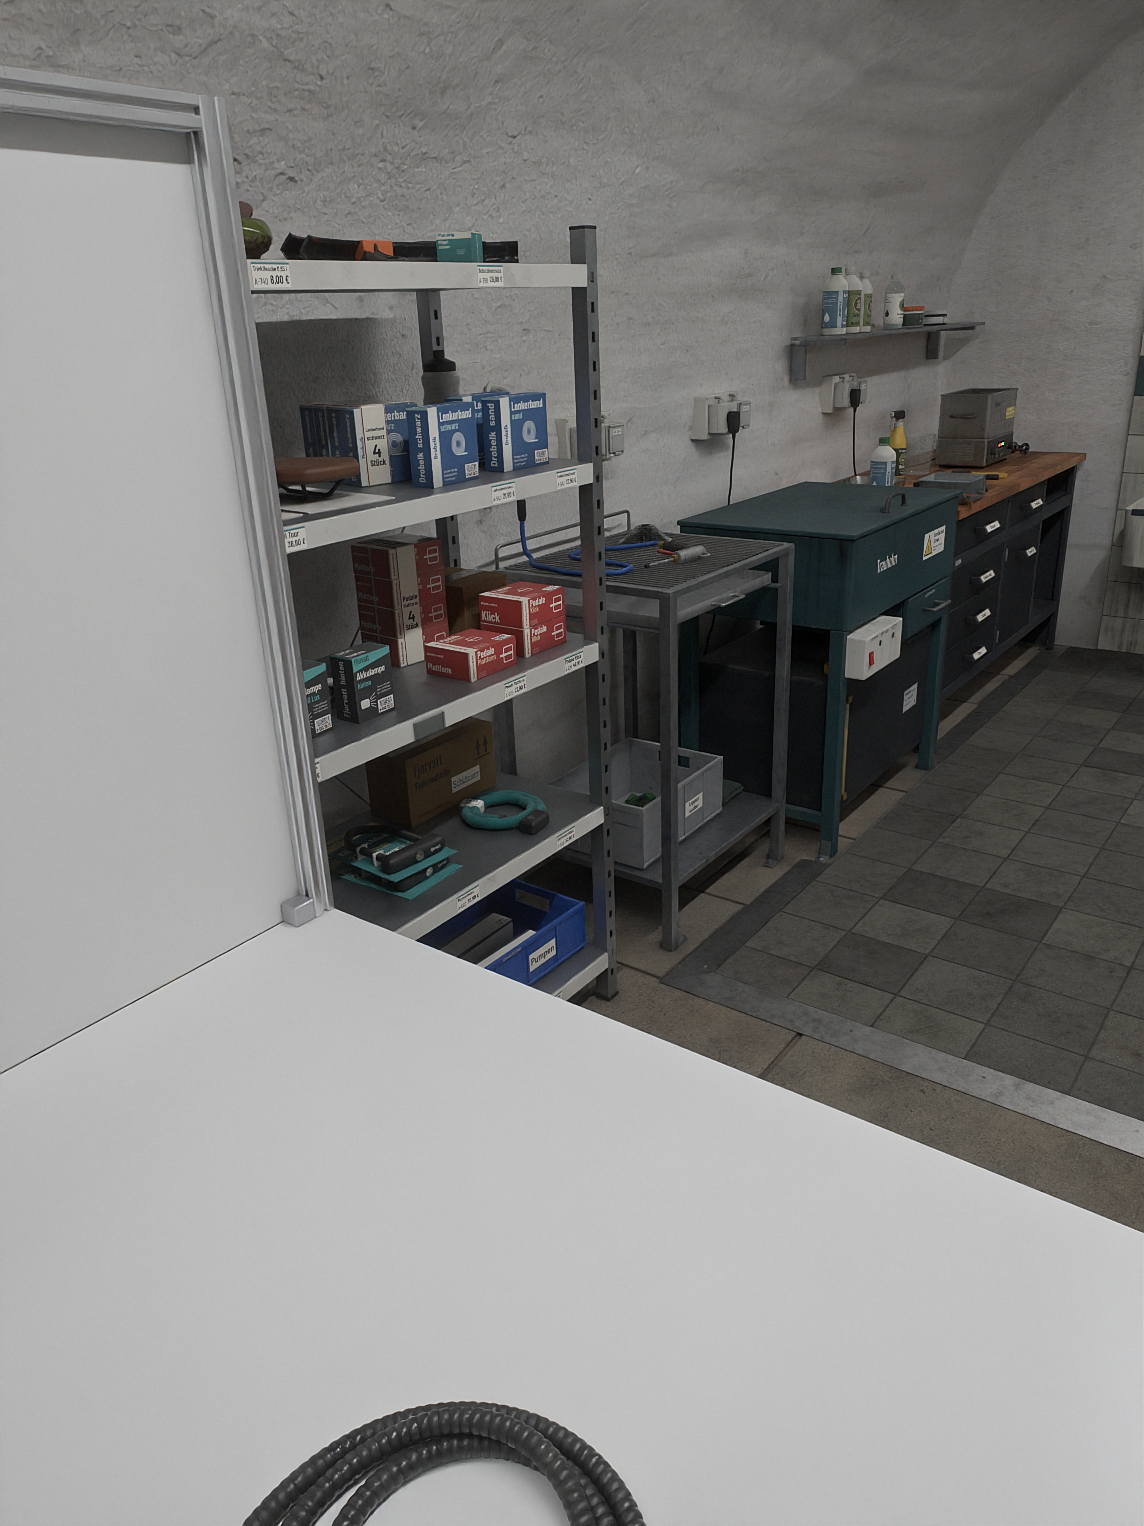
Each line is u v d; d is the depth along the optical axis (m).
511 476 1.949
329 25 1.841
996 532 3.922
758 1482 0.695
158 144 1.055
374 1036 1.142
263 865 1.329
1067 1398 0.740
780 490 3.524
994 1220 0.883
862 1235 0.874
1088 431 4.637
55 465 1.035
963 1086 2.213
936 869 3.044
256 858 1.318
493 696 1.987
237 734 1.261
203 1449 0.730
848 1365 0.768
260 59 1.796
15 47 1.533
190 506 1.156
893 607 3.253
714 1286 0.834
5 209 0.959
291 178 1.987
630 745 3.130
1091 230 4.407
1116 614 4.770
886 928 2.768
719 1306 0.817
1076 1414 0.729
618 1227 0.891
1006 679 4.582
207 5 1.677
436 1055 1.109
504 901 2.619
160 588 1.147
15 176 0.960
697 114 2.771
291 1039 1.143
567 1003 1.183
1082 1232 0.869
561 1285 0.840
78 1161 0.988
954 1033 2.362
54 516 1.044
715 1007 2.502
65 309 1.015
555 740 3.133
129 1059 1.123
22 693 1.052
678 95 2.666
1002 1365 0.764
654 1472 0.703
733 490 3.632
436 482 1.847
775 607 3.002
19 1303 0.847
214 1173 0.967
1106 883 2.935
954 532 3.420
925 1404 0.739
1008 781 3.576
